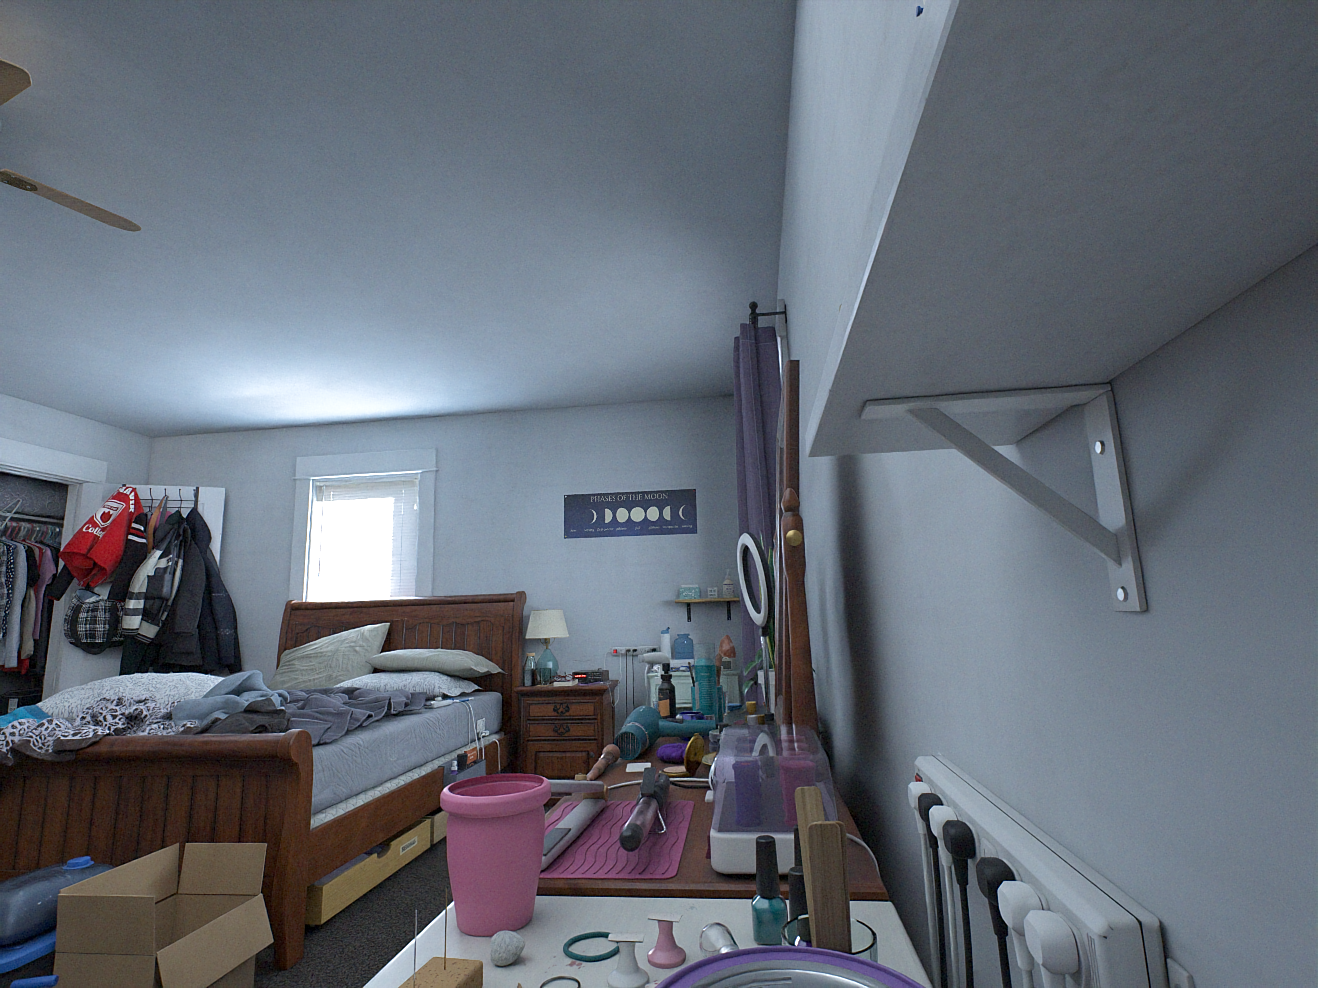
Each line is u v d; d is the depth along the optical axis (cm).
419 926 241.2
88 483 459.5
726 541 448.2
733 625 438.2
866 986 33.0
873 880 71.1
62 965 171.5
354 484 492.0
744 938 59.3
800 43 164.1
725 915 64.0
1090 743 38.7
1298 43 13.6
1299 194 18.8
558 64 183.6
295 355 372.2
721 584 443.8
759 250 280.9
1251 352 24.8
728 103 199.7
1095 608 37.3
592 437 472.8
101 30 168.6
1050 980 34.7
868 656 115.0
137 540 451.0
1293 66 14.2
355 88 189.4
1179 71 14.2
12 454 416.0
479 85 189.8
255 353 367.7
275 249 268.0
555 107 198.9
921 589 75.9
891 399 35.5
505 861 61.7
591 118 203.8
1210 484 27.4
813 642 226.3
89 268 277.2
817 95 138.9
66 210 239.1
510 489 473.9
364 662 429.3
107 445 481.3
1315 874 23.3
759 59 184.2
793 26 174.2
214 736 228.2
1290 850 24.3
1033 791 47.4
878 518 98.9
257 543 491.7
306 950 226.0
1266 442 24.3
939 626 69.3
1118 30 13.2
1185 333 28.4
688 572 447.9
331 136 207.5
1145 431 31.7
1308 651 23.0
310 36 172.3
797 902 51.7
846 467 128.0
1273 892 25.2
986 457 35.4
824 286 145.1
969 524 57.9
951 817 54.1
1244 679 26.1
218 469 506.3
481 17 168.6
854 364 30.5
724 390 454.4
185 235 256.5
